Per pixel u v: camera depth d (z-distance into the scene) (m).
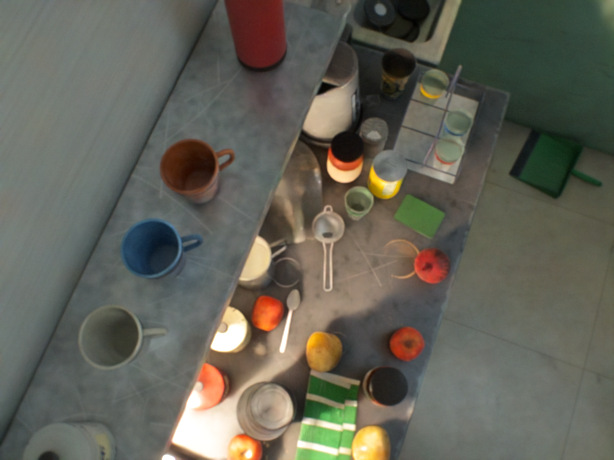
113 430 0.640
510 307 1.984
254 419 1.084
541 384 1.908
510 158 2.143
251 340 1.129
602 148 2.116
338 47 1.059
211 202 0.714
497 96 1.269
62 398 0.651
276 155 0.730
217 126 0.744
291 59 0.770
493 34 1.757
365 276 1.160
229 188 0.719
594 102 1.881
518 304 1.986
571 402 1.889
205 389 0.988
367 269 1.164
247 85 0.760
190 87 0.762
